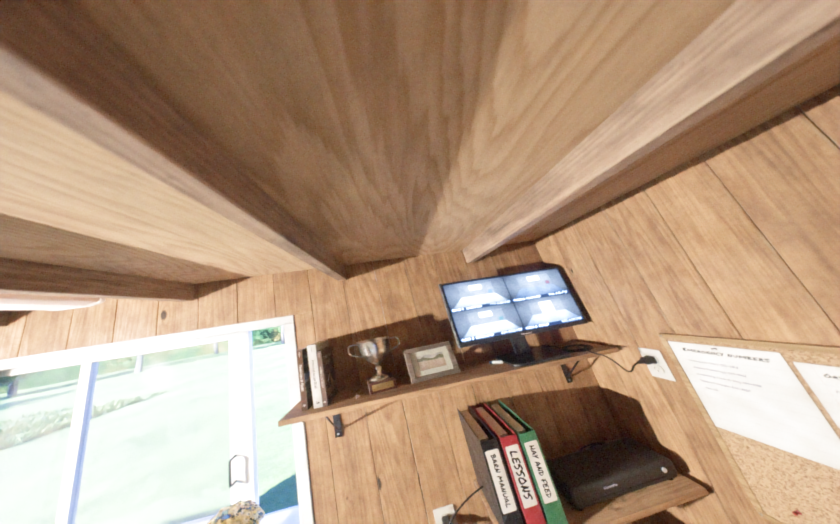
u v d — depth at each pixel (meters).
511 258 1.200
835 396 0.450
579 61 0.275
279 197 0.455
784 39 0.215
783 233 0.477
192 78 0.228
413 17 0.208
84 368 1.038
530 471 0.674
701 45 0.264
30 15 0.146
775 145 0.463
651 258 0.719
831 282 0.437
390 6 0.198
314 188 0.444
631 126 0.348
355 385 0.936
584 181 0.442
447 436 0.910
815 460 0.491
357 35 0.215
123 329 0.918
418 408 0.931
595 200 0.767
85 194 0.361
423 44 0.231
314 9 0.192
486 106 0.318
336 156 0.367
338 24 0.204
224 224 0.526
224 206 0.323
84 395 1.006
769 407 0.538
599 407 1.003
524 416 0.961
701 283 0.618
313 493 0.812
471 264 1.165
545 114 0.350
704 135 0.480
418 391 0.759
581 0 0.216
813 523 0.514
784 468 0.538
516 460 0.676
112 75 0.189
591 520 0.652
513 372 0.809
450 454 0.891
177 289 0.913
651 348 0.780
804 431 0.496
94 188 0.352
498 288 1.000
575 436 0.956
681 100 0.290
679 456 0.770
